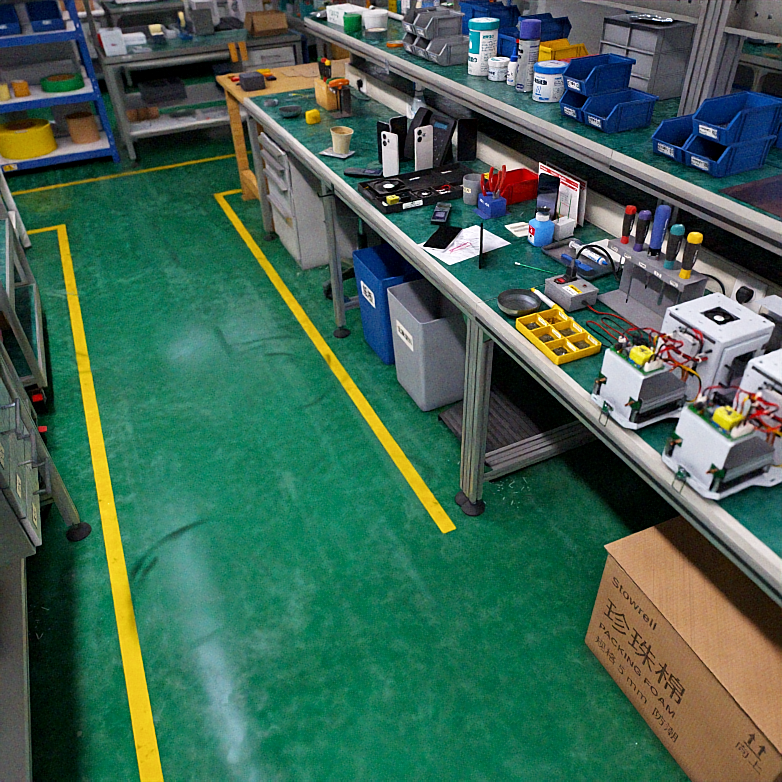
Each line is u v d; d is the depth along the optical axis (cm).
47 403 276.4
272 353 302.2
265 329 318.6
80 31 459.4
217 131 570.9
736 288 169.0
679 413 134.7
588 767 159.5
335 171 258.7
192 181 478.2
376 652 184.7
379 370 289.3
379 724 169.1
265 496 232.7
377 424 260.9
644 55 194.2
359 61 361.0
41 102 472.9
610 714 169.2
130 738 168.5
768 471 120.5
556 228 203.1
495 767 160.1
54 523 226.1
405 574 204.9
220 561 211.2
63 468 247.3
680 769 158.4
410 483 235.2
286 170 330.3
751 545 111.7
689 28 190.2
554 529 216.8
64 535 221.8
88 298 348.2
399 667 181.0
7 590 176.5
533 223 199.5
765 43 412.3
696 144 154.1
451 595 198.4
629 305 172.2
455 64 245.5
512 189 224.3
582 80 186.3
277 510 227.3
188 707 174.3
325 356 299.0
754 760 133.4
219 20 531.2
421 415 264.4
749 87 463.6
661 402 130.9
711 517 118.5
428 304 270.3
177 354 304.3
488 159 258.2
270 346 306.9
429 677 178.5
